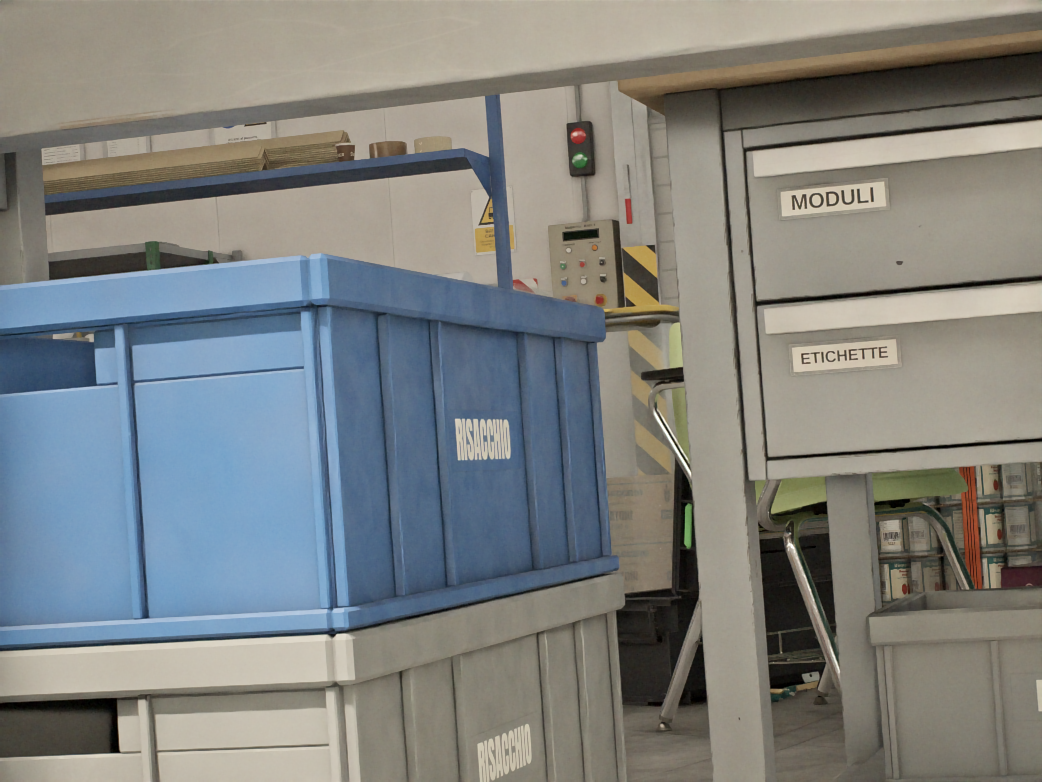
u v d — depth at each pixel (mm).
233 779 1340
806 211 1953
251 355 1341
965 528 5718
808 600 4394
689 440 1977
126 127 682
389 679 1396
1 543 1385
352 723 1321
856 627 2585
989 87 1919
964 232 1917
